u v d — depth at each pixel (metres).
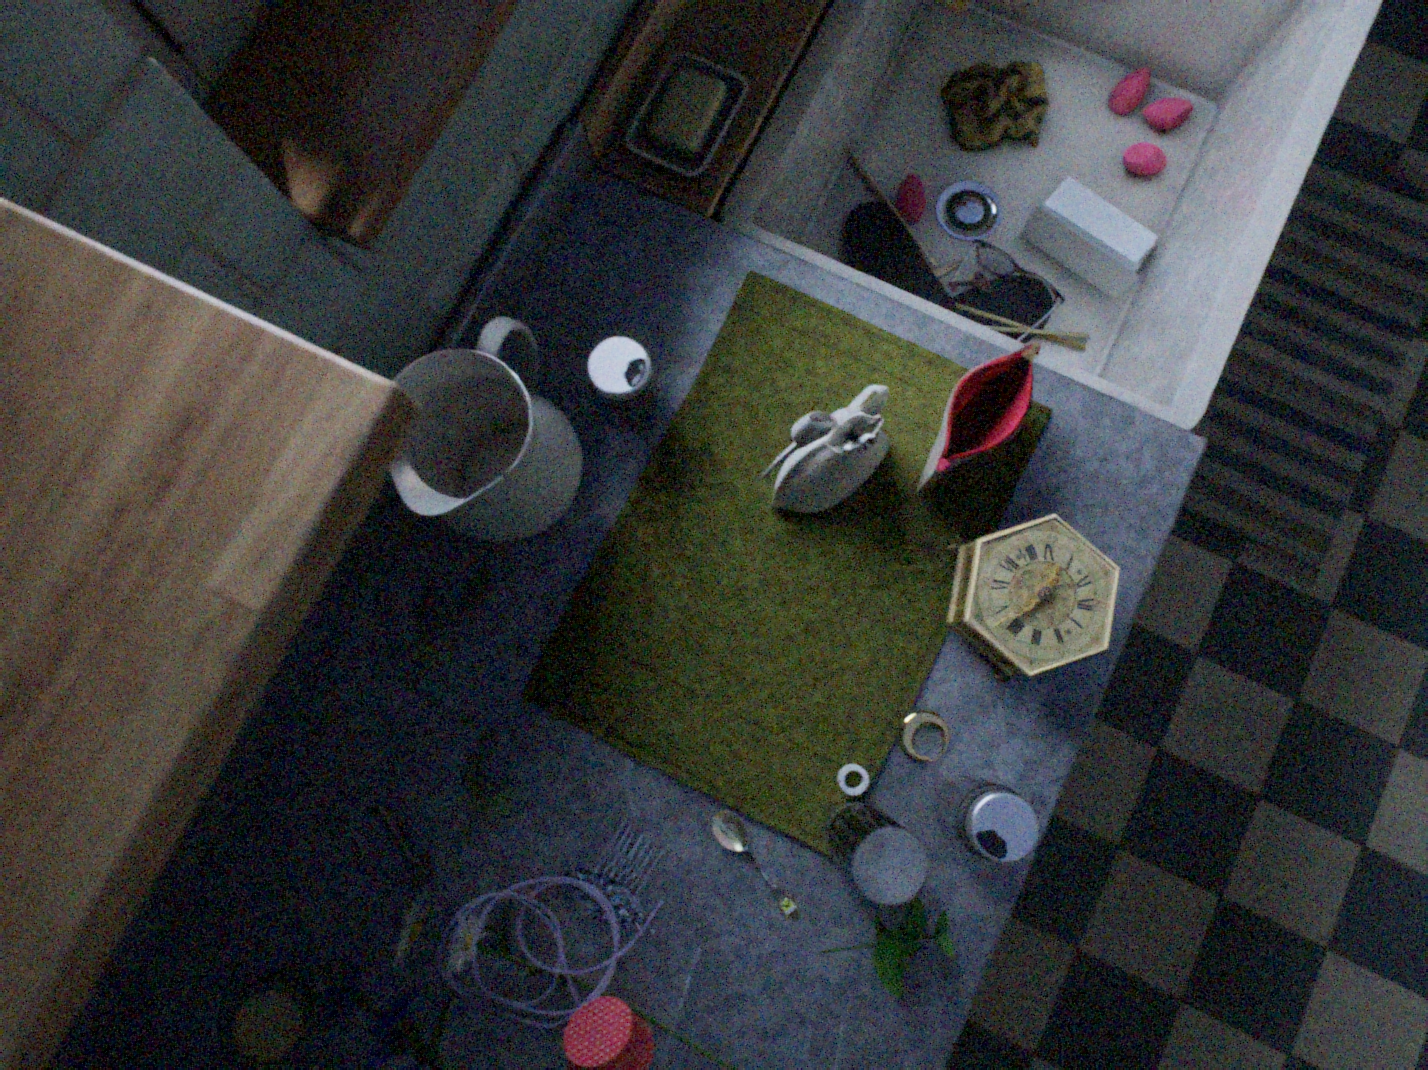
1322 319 1.744
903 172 1.174
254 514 0.271
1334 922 1.562
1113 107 1.177
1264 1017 1.536
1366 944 1.555
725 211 0.842
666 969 0.715
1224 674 1.635
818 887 0.725
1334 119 1.822
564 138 0.763
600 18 0.754
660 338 0.806
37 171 0.366
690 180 0.832
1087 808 1.598
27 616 0.266
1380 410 1.712
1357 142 1.813
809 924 0.720
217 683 0.262
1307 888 1.571
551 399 0.797
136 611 0.266
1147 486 0.779
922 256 1.110
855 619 0.757
